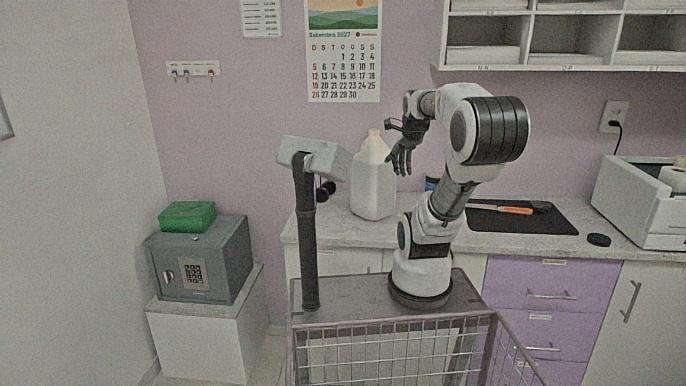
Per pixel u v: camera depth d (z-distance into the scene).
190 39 1.567
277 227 1.880
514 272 1.331
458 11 1.188
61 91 1.240
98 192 1.424
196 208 1.704
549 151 1.570
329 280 1.101
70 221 1.297
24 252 1.127
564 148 1.557
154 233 1.792
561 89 1.469
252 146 1.724
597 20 1.247
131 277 1.632
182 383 1.793
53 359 1.240
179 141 1.759
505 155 0.579
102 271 1.457
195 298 1.688
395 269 0.998
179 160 1.798
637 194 1.254
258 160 1.748
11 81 1.067
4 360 1.071
